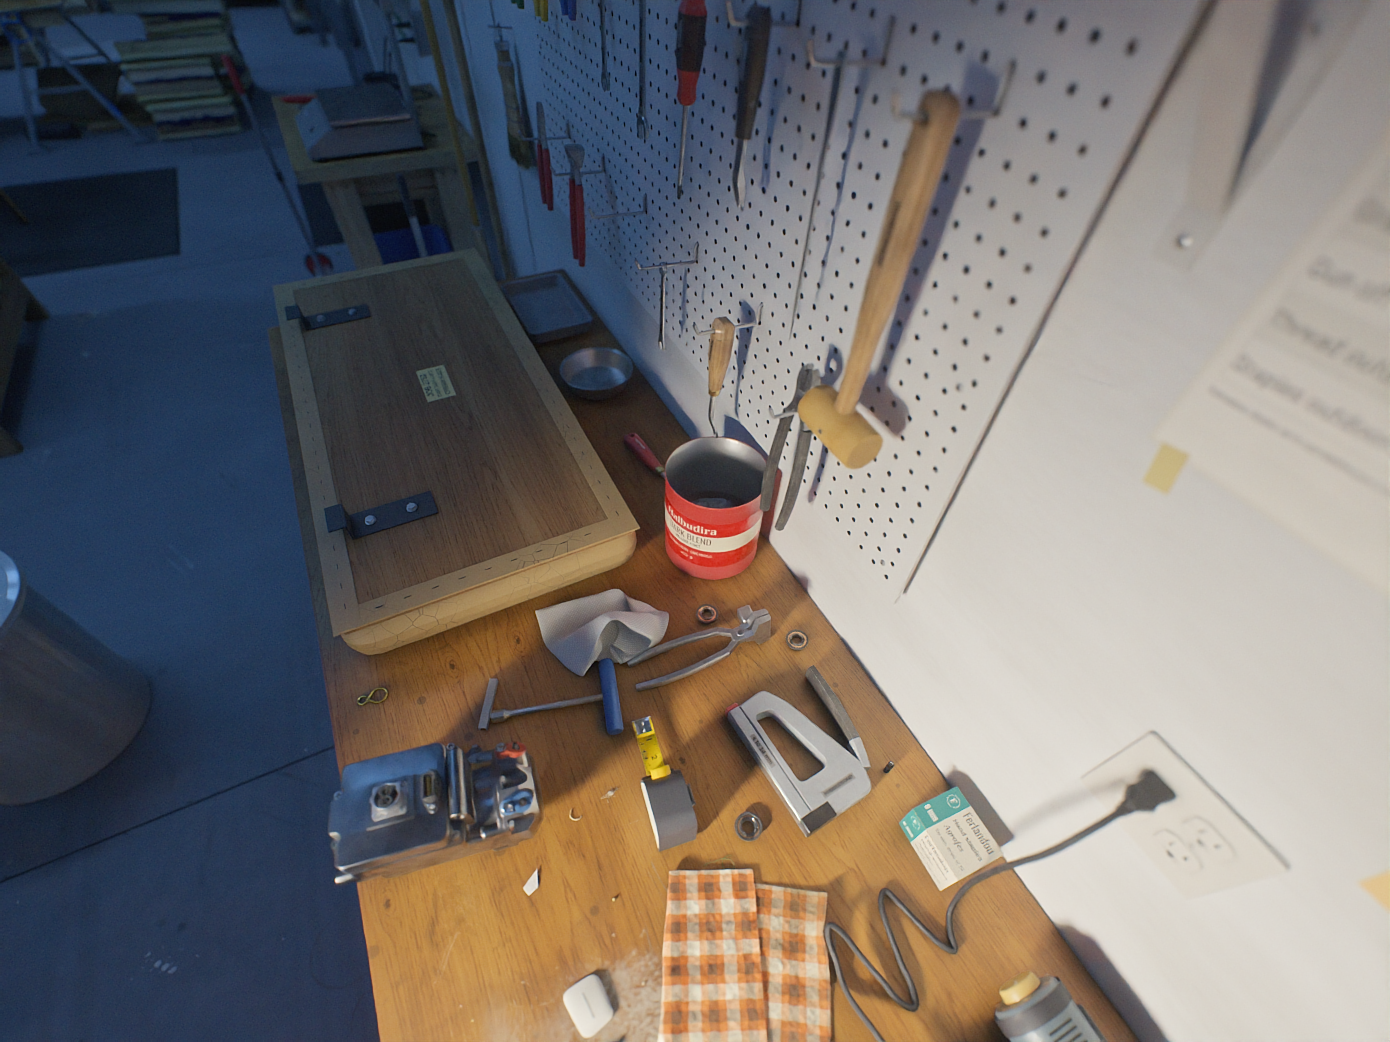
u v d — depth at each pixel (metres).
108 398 2.546
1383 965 0.427
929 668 0.780
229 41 4.070
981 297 0.498
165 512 2.181
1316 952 0.465
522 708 0.855
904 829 0.780
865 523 0.753
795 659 0.932
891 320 0.597
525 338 1.243
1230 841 0.488
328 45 5.704
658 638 0.932
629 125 0.955
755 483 1.008
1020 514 0.570
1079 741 0.599
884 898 0.736
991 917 0.727
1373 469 0.344
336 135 1.865
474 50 1.699
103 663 1.598
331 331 1.242
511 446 1.047
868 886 0.743
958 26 0.441
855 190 0.581
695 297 0.954
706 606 0.978
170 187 3.757
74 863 1.495
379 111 1.901
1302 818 0.441
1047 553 0.558
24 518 2.142
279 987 1.358
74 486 2.242
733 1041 0.643
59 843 1.521
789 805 0.780
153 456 2.350
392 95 1.994
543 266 1.826
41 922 1.420
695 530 0.932
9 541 2.080
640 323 1.275
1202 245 0.375
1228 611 0.436
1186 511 0.438
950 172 0.485
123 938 1.406
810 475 0.830
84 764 1.580
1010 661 0.647
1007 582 0.613
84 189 3.691
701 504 1.059
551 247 1.680
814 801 0.778
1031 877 0.737
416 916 0.708
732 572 1.017
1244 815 0.477
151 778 1.621
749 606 0.940
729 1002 0.663
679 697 0.887
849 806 0.783
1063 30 0.403
